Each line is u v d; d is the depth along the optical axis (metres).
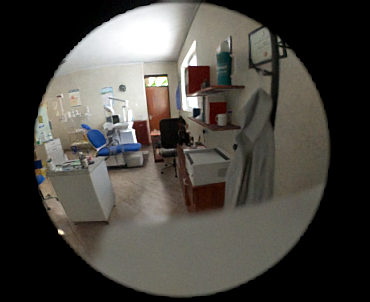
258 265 0.067
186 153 1.299
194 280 0.064
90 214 1.450
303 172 0.545
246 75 0.899
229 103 1.207
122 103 4.459
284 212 0.105
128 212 1.764
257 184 0.458
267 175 0.401
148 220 1.628
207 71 1.557
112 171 2.965
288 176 0.637
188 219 0.109
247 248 0.080
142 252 0.082
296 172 0.586
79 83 4.007
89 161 1.429
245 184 0.478
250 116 0.424
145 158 3.594
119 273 0.067
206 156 1.232
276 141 0.707
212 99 1.196
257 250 0.077
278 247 0.076
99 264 0.071
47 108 4.021
